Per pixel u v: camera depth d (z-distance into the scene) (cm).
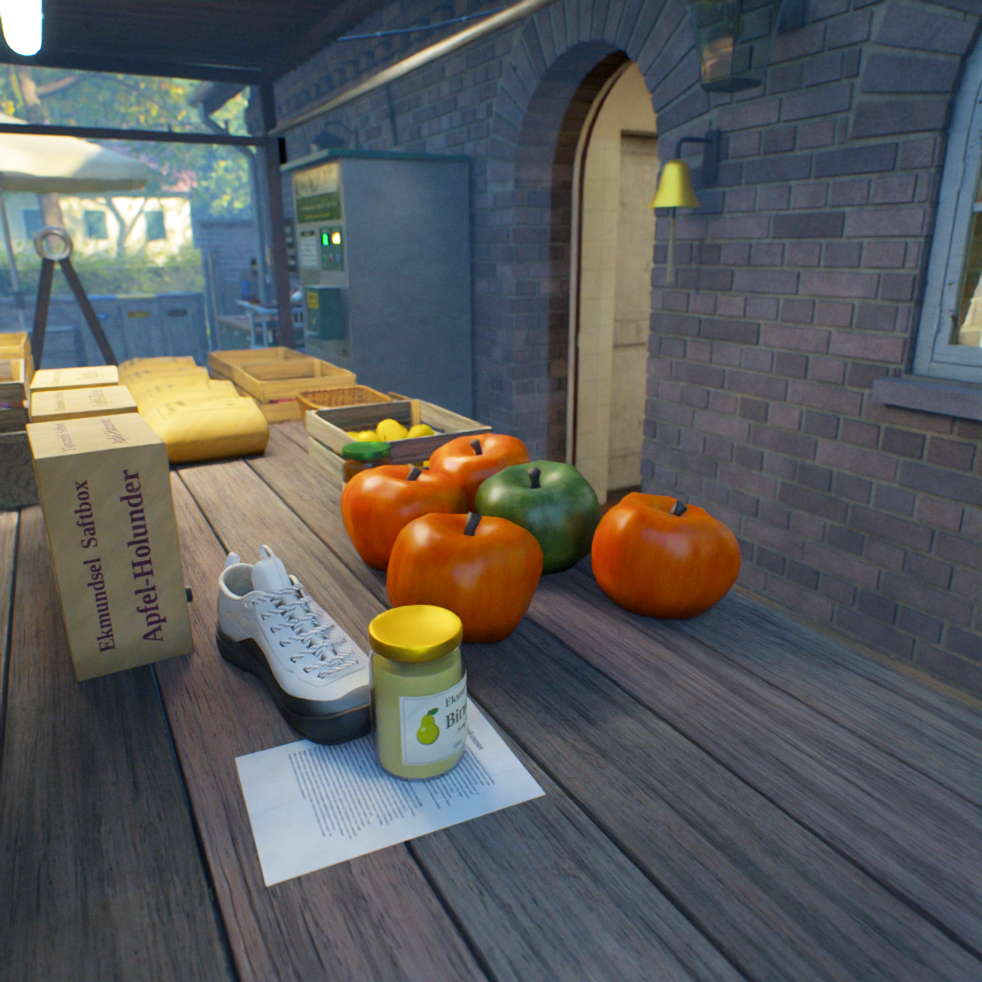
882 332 202.1
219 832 63.1
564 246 364.7
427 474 116.9
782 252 224.9
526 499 105.2
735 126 232.6
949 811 64.5
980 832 62.2
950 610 196.8
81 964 51.5
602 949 52.2
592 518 108.9
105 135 246.1
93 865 59.7
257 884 57.9
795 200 218.5
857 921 54.1
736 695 81.4
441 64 386.2
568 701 80.6
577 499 107.2
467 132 372.4
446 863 59.6
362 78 467.1
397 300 371.8
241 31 227.1
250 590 93.1
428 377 390.2
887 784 67.8
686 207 245.4
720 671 86.0
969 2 171.7
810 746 73.0
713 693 81.8
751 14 207.4
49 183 787.2
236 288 897.6
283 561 117.6
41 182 787.1
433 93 397.1
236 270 1049.3
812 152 212.1
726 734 74.9
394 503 106.3
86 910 55.7
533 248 357.1
